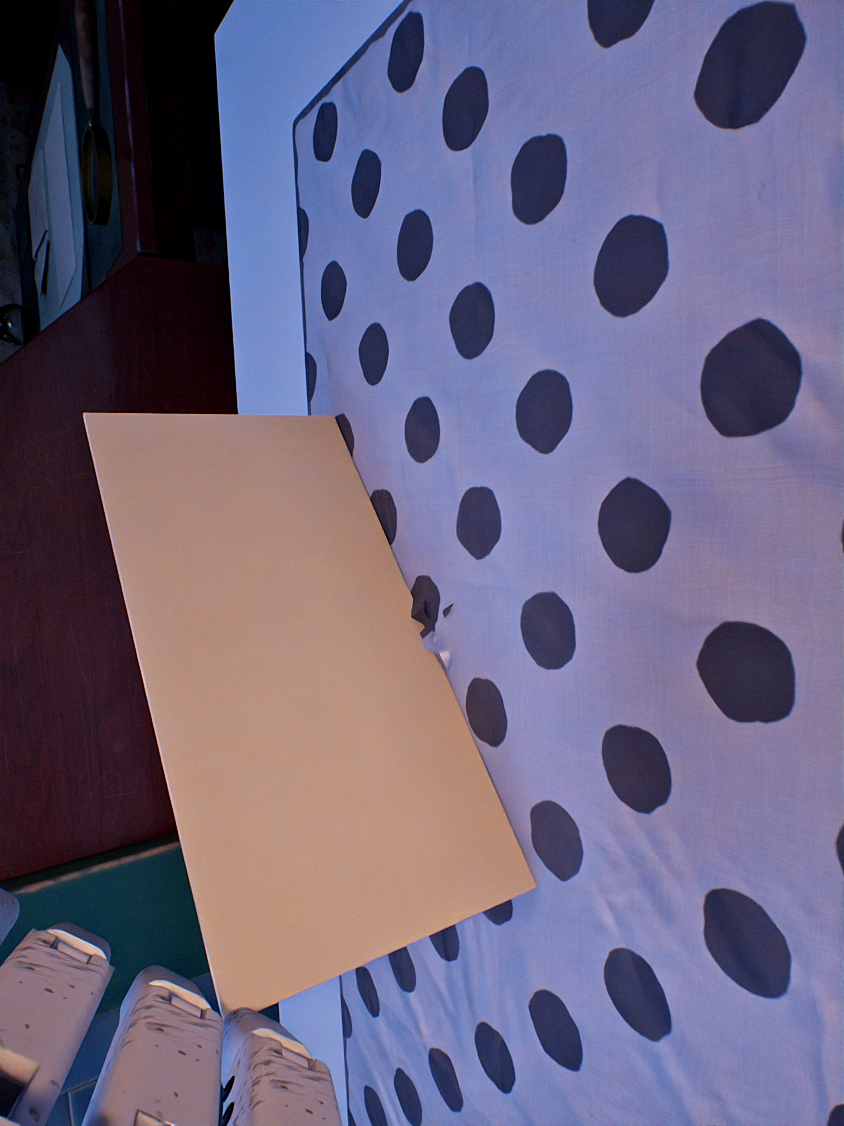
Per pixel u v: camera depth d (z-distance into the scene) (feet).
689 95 0.575
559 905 0.796
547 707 0.783
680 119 0.583
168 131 2.075
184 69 5.990
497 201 0.775
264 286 1.330
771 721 0.566
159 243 2.076
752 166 0.537
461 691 0.915
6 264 6.819
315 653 0.877
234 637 0.845
